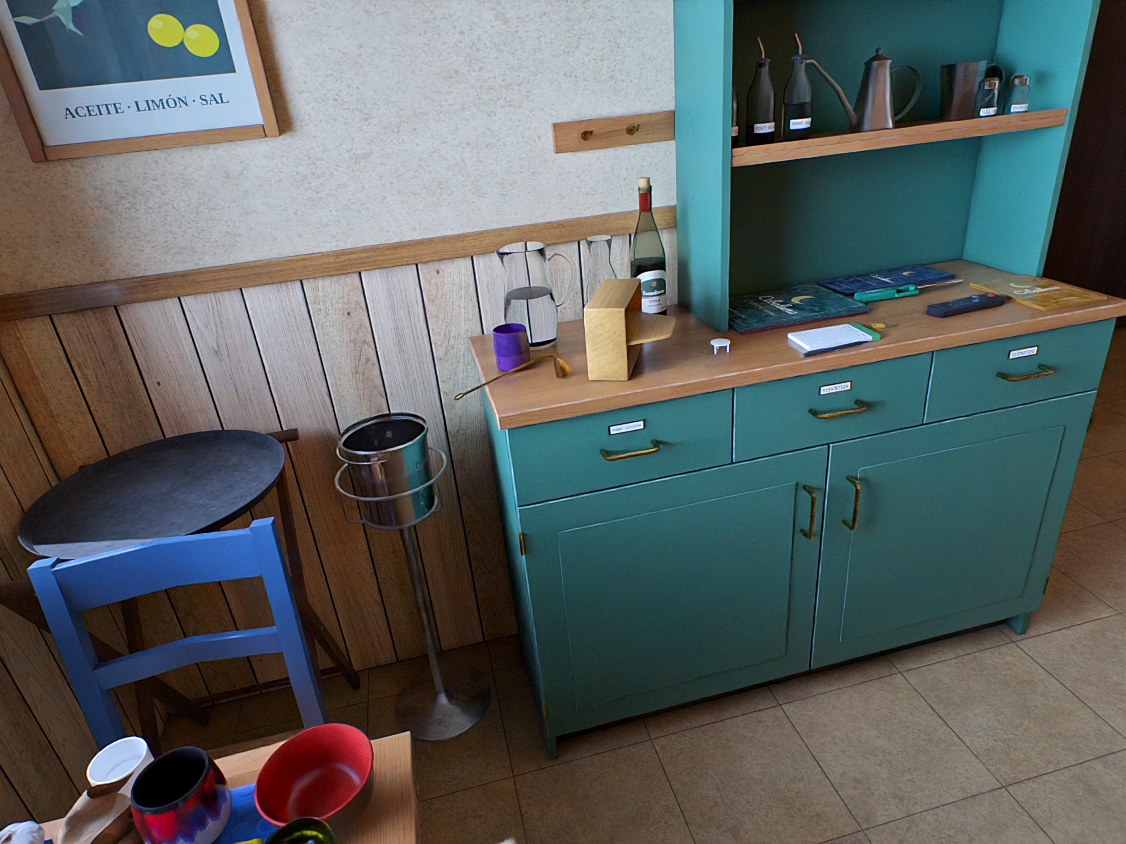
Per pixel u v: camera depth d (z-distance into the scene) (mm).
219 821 724
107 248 1392
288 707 1866
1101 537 2191
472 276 1581
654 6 1440
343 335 1569
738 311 1555
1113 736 1576
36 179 1318
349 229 1481
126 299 1421
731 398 1325
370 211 1476
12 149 1291
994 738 1598
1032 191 1585
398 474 1449
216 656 1157
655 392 1268
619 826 1490
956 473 1535
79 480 1421
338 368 1596
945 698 1707
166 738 1809
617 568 1426
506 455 1310
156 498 1339
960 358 1412
